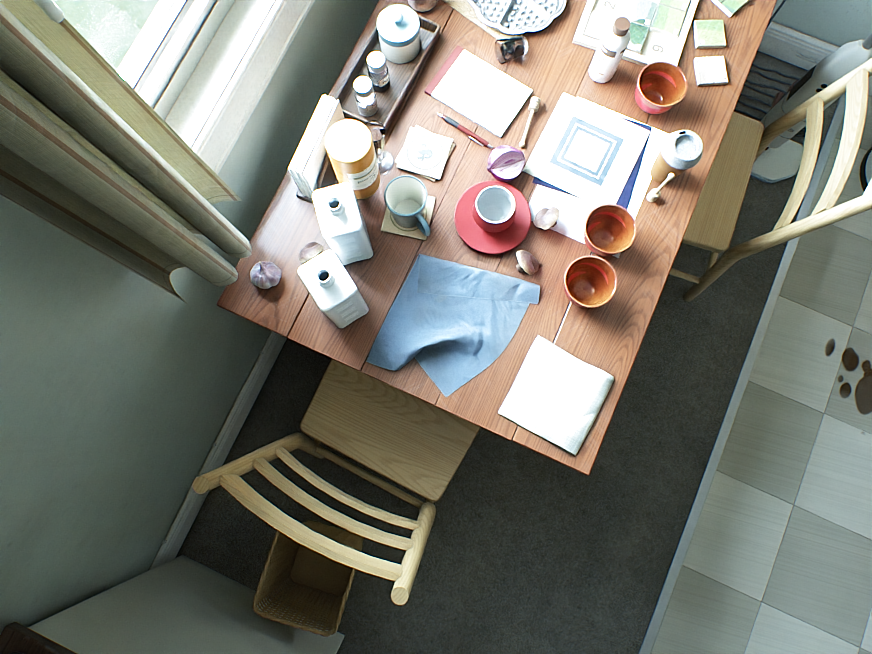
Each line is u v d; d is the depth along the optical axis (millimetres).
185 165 902
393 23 1210
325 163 1143
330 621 1604
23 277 798
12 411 887
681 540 1814
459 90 1265
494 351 1168
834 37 1959
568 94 1271
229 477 1012
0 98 480
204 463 1725
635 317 1184
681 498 1839
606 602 1784
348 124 1009
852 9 1843
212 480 967
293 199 1228
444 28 1301
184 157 876
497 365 1166
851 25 1893
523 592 1789
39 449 986
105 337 1028
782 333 1935
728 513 1832
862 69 1284
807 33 1988
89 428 1099
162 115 1028
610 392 1157
